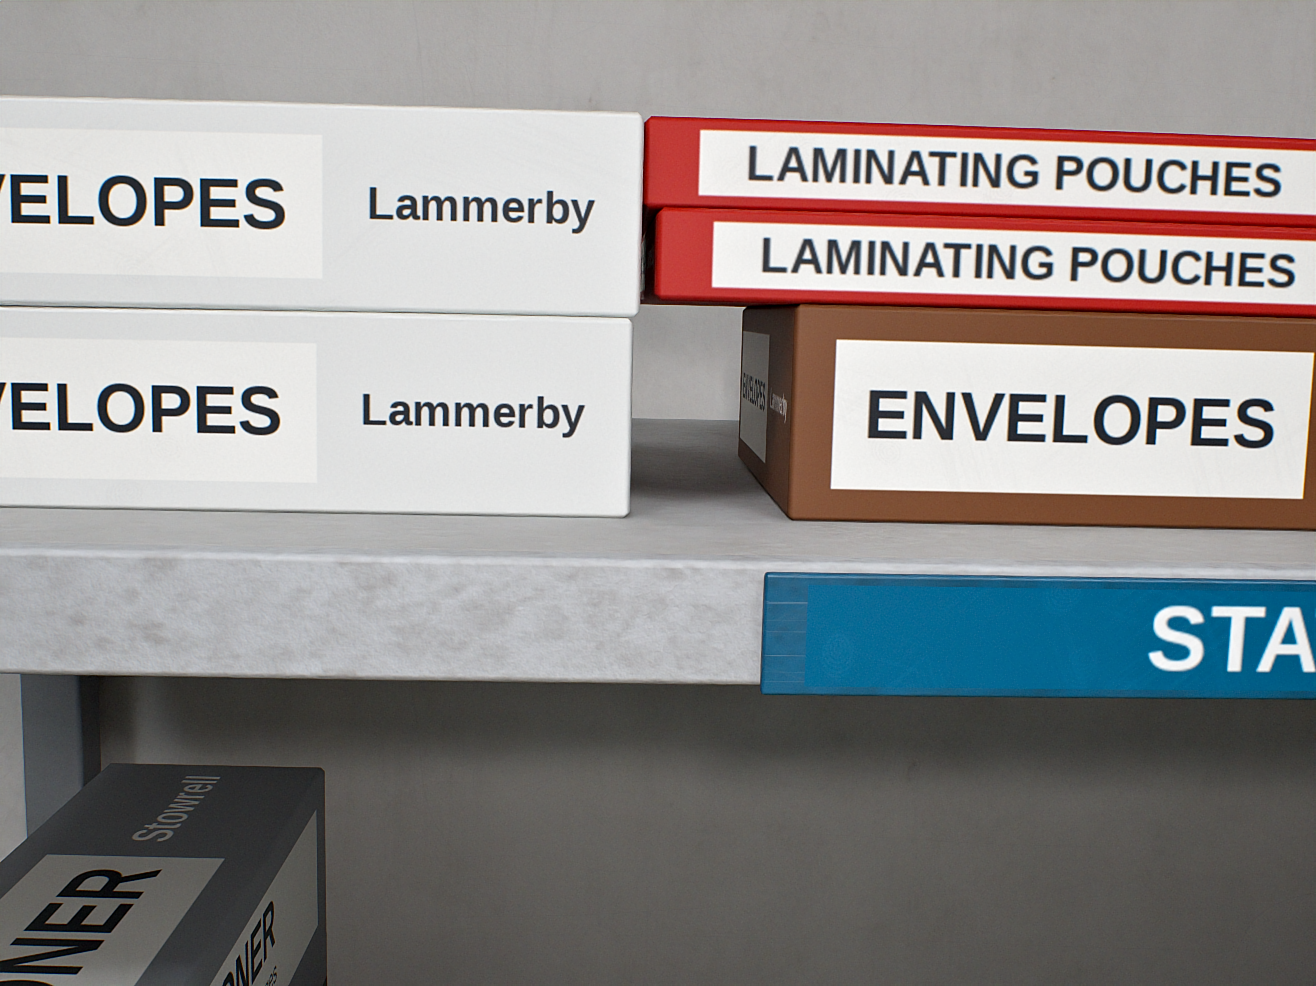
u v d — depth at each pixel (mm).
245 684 800
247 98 760
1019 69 775
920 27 770
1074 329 393
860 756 821
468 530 369
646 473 509
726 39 766
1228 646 336
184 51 755
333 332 384
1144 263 393
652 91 768
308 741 806
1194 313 396
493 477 392
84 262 378
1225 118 783
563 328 387
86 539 340
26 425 384
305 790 687
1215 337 394
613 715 811
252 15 754
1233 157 394
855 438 395
